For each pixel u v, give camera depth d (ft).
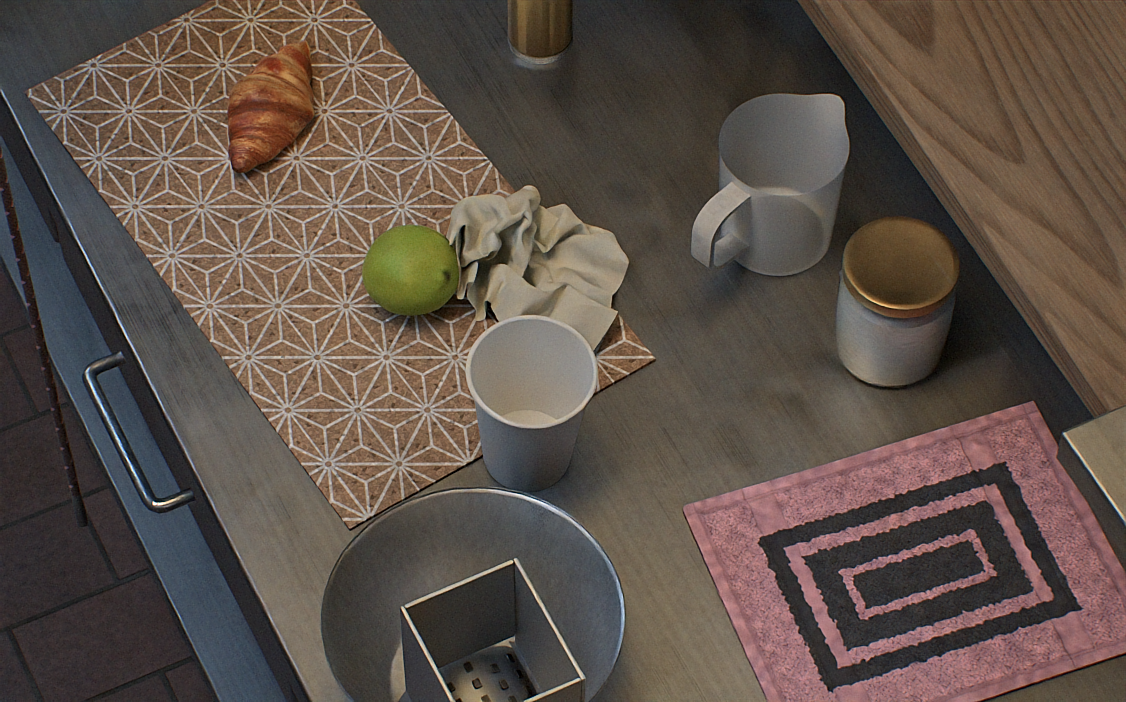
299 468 7.345
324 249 7.696
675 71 8.035
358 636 6.919
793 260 7.601
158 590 10.602
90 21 8.128
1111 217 7.021
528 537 7.007
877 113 7.306
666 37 8.100
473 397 7.010
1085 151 7.128
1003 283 6.997
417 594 7.067
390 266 7.417
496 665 6.086
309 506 7.285
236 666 9.606
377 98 7.969
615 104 7.973
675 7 8.158
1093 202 7.045
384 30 8.112
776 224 7.469
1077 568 7.178
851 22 7.347
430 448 7.365
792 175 7.767
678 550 7.219
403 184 7.812
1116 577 7.165
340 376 7.481
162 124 7.920
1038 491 7.297
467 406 7.433
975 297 7.629
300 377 7.479
